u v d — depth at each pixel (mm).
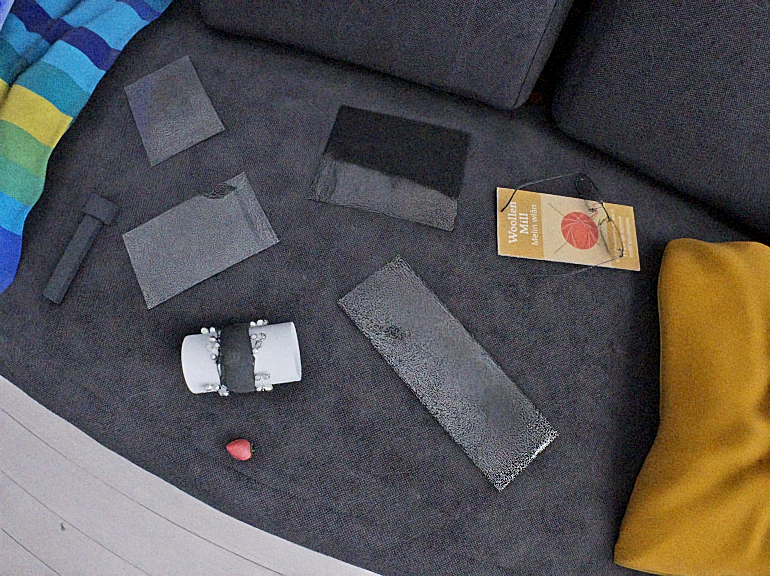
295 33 633
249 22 643
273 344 485
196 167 629
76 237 575
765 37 372
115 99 667
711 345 476
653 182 663
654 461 492
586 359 569
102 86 678
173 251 589
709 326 491
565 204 633
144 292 570
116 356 544
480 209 629
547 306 590
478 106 686
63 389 524
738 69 418
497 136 670
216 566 835
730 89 443
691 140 534
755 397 422
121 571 809
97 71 624
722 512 397
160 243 592
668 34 438
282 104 669
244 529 865
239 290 578
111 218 595
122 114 659
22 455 867
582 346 574
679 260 558
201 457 513
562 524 506
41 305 558
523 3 489
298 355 545
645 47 467
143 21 684
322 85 682
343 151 646
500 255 606
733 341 460
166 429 522
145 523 851
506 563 492
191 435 521
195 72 688
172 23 729
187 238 595
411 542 496
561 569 489
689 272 540
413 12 542
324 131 654
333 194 624
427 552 492
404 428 537
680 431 476
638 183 660
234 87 678
